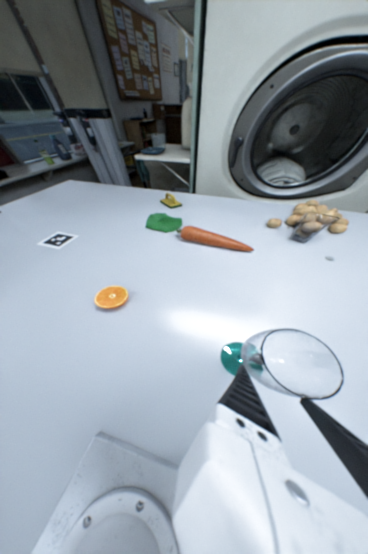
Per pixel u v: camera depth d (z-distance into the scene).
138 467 0.198
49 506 0.188
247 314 0.358
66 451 0.217
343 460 0.097
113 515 0.169
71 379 0.273
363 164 0.679
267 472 0.051
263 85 0.565
